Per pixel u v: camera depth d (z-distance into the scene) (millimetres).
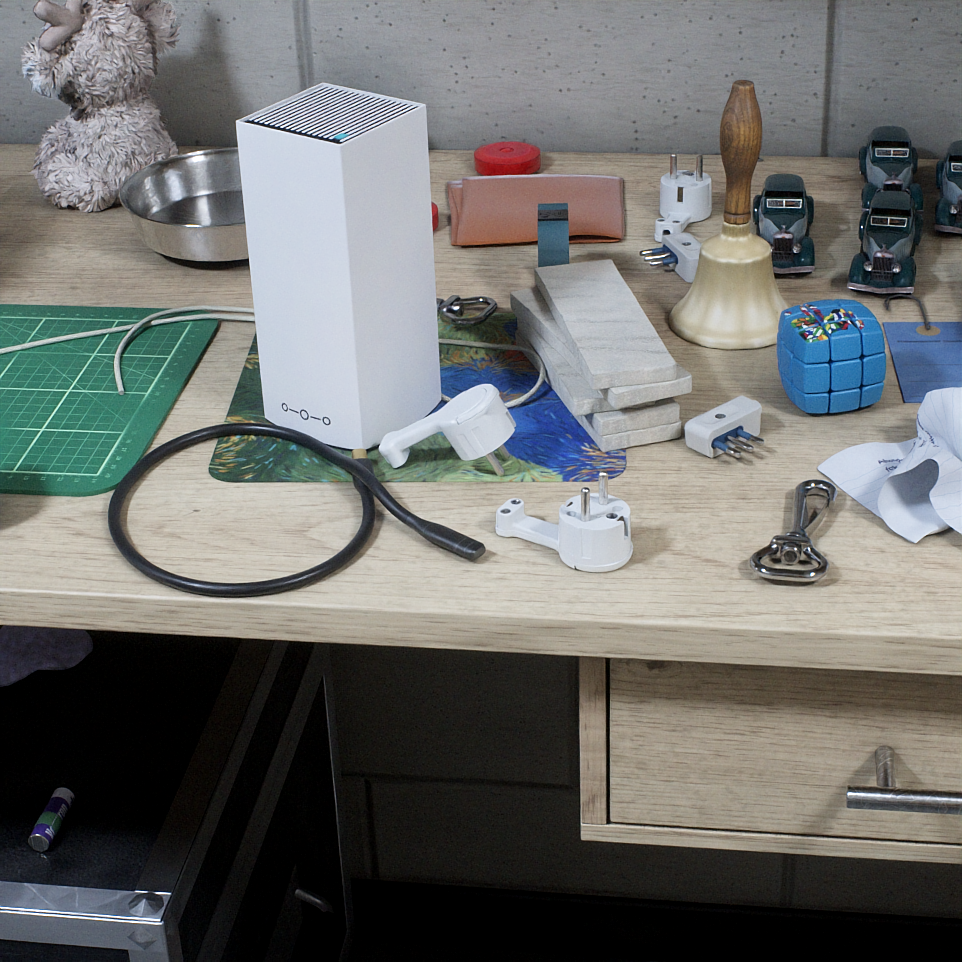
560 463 1116
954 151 1409
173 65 1557
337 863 1734
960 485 1041
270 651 1462
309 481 1109
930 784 1030
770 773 1041
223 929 1354
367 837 1933
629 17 1485
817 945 1910
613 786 1061
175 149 1520
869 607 981
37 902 1230
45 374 1232
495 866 1928
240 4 1524
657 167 1506
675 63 1498
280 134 1063
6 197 1503
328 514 1078
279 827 1513
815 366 1131
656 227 1378
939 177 1433
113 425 1170
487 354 1239
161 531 1069
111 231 1437
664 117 1521
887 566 1013
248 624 1014
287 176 1072
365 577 1022
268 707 1464
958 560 1016
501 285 1330
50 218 1463
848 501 1070
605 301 1182
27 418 1182
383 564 1032
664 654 986
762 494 1080
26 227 1450
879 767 1008
